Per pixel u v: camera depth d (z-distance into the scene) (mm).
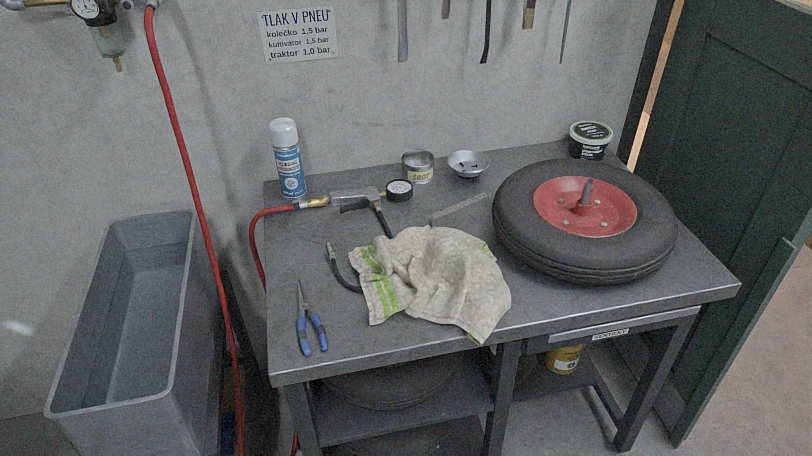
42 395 1751
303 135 1372
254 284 1651
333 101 1332
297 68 1261
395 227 1258
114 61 1106
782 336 1976
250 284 1648
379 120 1393
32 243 1396
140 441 995
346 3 1194
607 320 1072
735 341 1321
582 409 1763
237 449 1503
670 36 4138
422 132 1444
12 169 1263
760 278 1214
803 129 1065
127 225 1322
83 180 1319
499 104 1442
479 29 1298
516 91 1428
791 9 1054
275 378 959
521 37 1335
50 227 1379
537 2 1288
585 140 1408
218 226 1489
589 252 1053
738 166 1260
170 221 1341
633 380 1844
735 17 1192
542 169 1277
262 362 1886
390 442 1448
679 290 1085
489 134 1495
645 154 1593
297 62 1252
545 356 1732
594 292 1085
